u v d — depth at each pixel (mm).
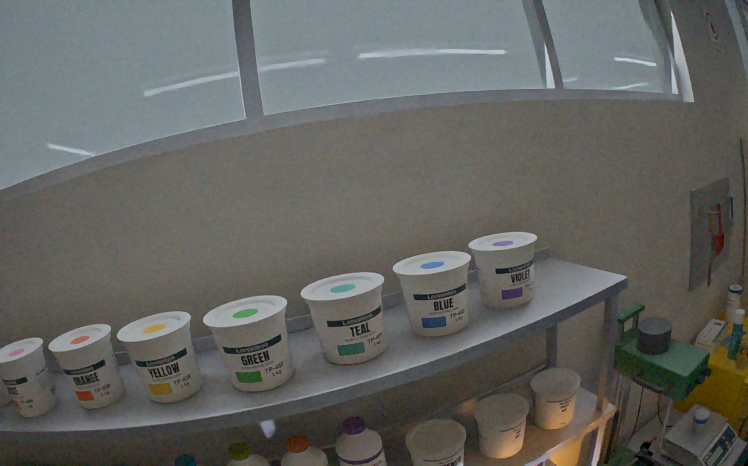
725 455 851
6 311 665
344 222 894
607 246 1143
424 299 697
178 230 795
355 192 895
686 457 974
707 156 1356
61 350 509
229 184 817
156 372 562
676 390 782
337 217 889
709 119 1357
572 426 801
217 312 646
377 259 924
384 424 973
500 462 759
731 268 1562
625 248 1176
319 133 861
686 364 795
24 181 719
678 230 1291
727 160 1451
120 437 491
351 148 883
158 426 510
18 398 465
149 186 767
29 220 679
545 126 1027
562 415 802
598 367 1199
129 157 808
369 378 604
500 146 989
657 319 980
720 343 1282
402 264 764
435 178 945
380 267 927
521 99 1078
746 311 1606
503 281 756
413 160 926
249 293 850
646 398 1357
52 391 543
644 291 1240
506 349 1056
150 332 594
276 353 610
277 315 612
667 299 1308
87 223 730
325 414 924
